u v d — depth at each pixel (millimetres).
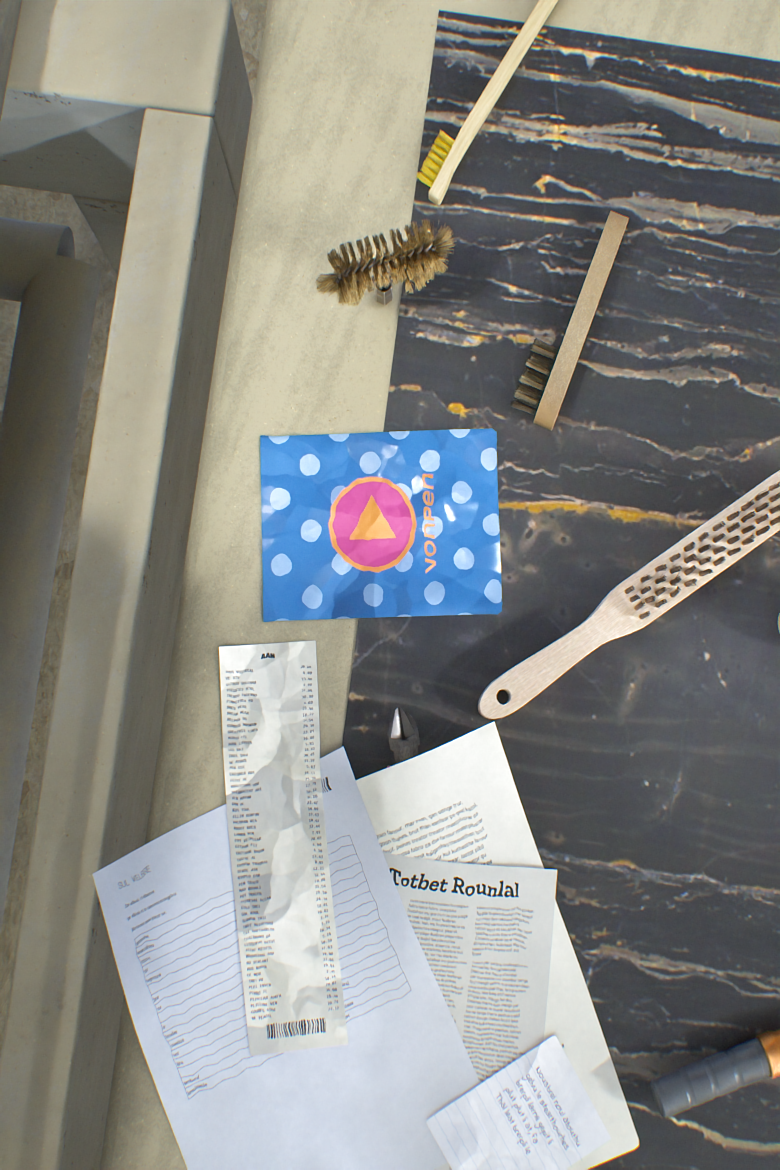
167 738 1124
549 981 1082
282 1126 1072
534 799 1099
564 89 1162
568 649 1085
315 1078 1075
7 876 1535
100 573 1220
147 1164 1072
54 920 1188
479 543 1119
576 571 1118
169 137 1263
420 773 1072
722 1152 1069
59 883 1192
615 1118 1072
